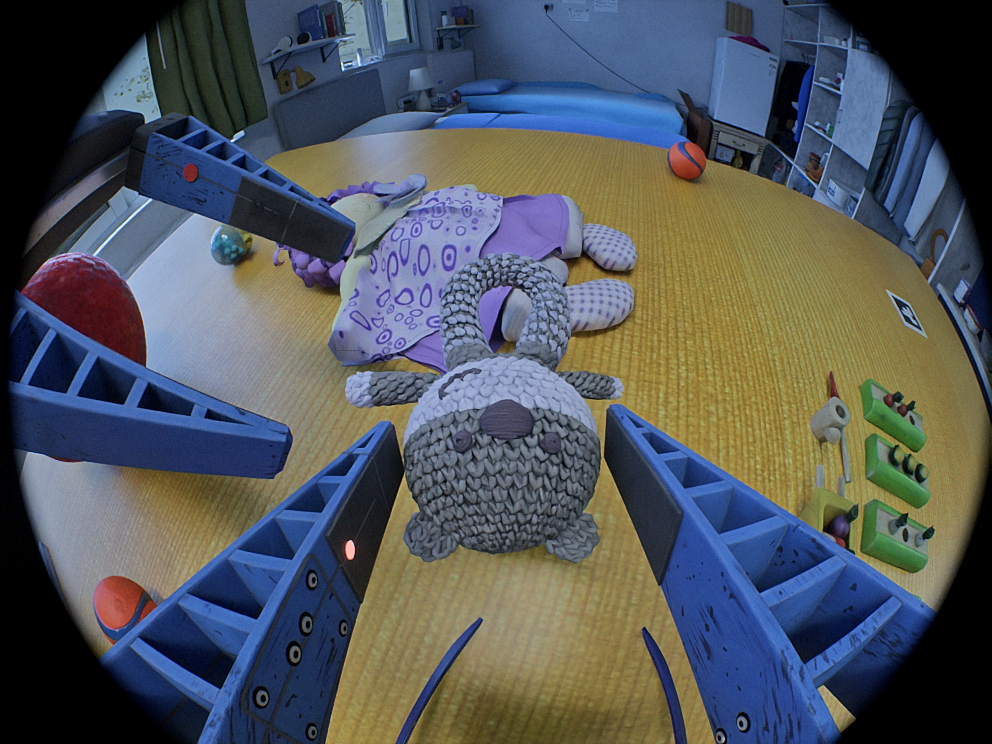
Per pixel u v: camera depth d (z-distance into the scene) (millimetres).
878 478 160
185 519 183
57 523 142
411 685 133
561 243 284
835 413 180
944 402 188
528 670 139
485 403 100
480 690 132
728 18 1419
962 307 450
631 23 1866
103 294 160
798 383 230
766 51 1396
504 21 2152
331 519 66
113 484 192
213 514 189
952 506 116
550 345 149
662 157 529
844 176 1298
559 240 284
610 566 170
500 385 107
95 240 584
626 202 405
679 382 239
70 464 197
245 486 203
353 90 1505
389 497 101
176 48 412
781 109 1804
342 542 67
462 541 105
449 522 101
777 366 242
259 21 726
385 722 118
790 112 1786
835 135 1118
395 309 279
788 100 1709
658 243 346
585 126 1527
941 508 123
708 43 1741
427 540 107
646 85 2338
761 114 1833
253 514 191
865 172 1165
